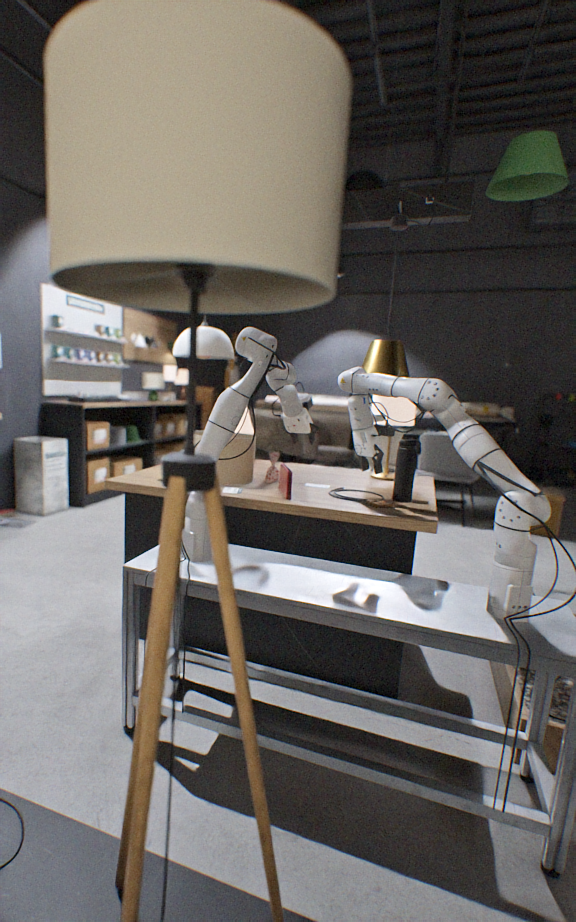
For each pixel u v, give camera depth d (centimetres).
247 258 51.8
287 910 104.3
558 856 119.1
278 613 136.9
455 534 417.8
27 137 397.9
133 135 49.3
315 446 574.1
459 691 195.1
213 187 49.6
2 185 380.6
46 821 122.6
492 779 150.8
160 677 70.3
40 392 442.2
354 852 124.8
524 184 247.3
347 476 246.1
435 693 193.1
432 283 725.1
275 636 198.8
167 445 616.1
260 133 49.8
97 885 107.6
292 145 51.7
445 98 507.2
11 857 112.5
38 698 179.0
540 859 125.2
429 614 129.2
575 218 624.5
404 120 649.8
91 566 308.2
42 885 107.1
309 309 793.8
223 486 207.4
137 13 47.3
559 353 682.2
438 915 110.6
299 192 53.3
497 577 128.6
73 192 53.8
